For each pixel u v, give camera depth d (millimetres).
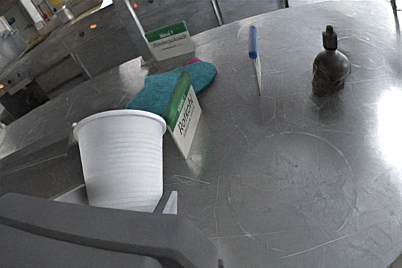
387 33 299
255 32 337
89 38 1666
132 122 149
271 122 313
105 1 1679
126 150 144
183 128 327
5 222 81
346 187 206
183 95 327
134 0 1475
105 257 68
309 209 216
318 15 445
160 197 156
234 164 297
